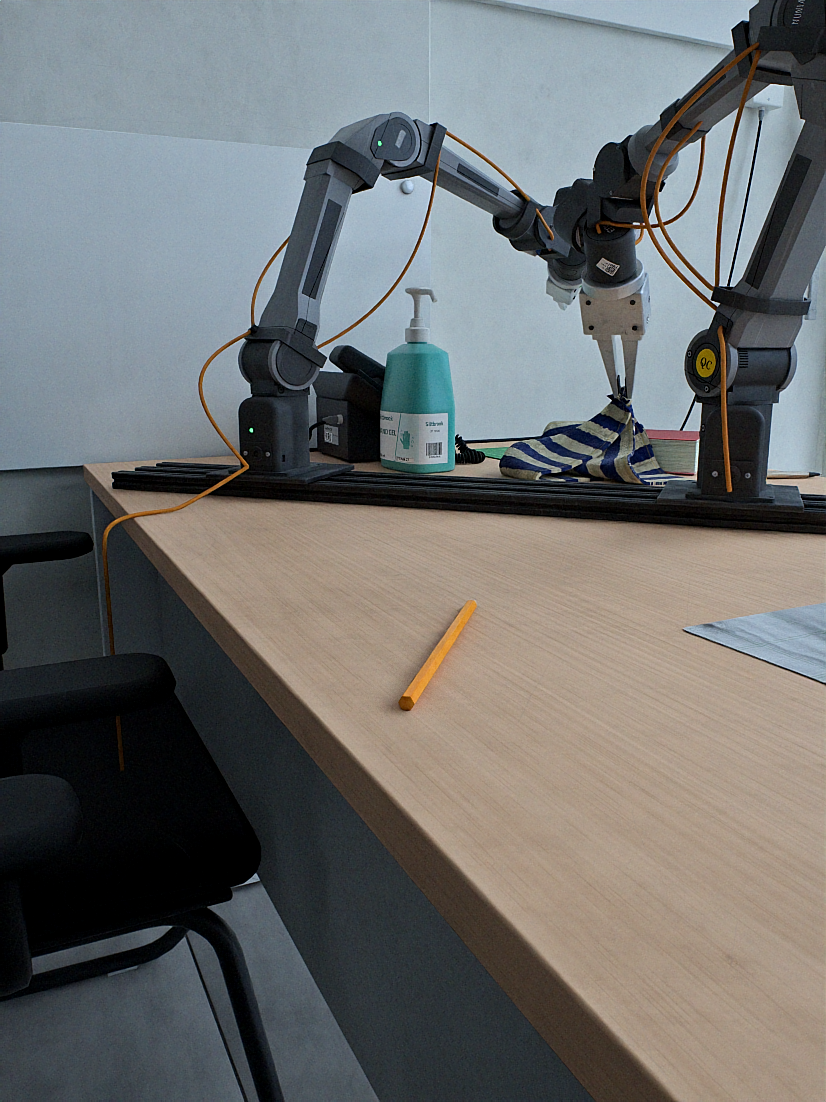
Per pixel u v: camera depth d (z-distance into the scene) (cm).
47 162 121.4
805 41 68.0
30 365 125.6
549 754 36.4
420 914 55.0
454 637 49.7
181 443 136.8
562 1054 23.6
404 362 116.6
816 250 75.4
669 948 24.6
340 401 129.3
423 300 149.3
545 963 24.1
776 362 81.4
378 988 63.3
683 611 56.1
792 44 69.0
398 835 32.6
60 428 128.9
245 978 88.0
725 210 185.3
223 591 61.1
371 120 98.3
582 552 72.4
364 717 40.2
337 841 68.5
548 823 31.1
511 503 89.1
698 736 38.0
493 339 167.9
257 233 135.4
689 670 45.8
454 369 165.7
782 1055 20.7
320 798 71.3
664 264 181.4
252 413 97.1
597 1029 22.0
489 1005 47.6
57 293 125.2
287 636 51.5
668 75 172.9
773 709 40.8
